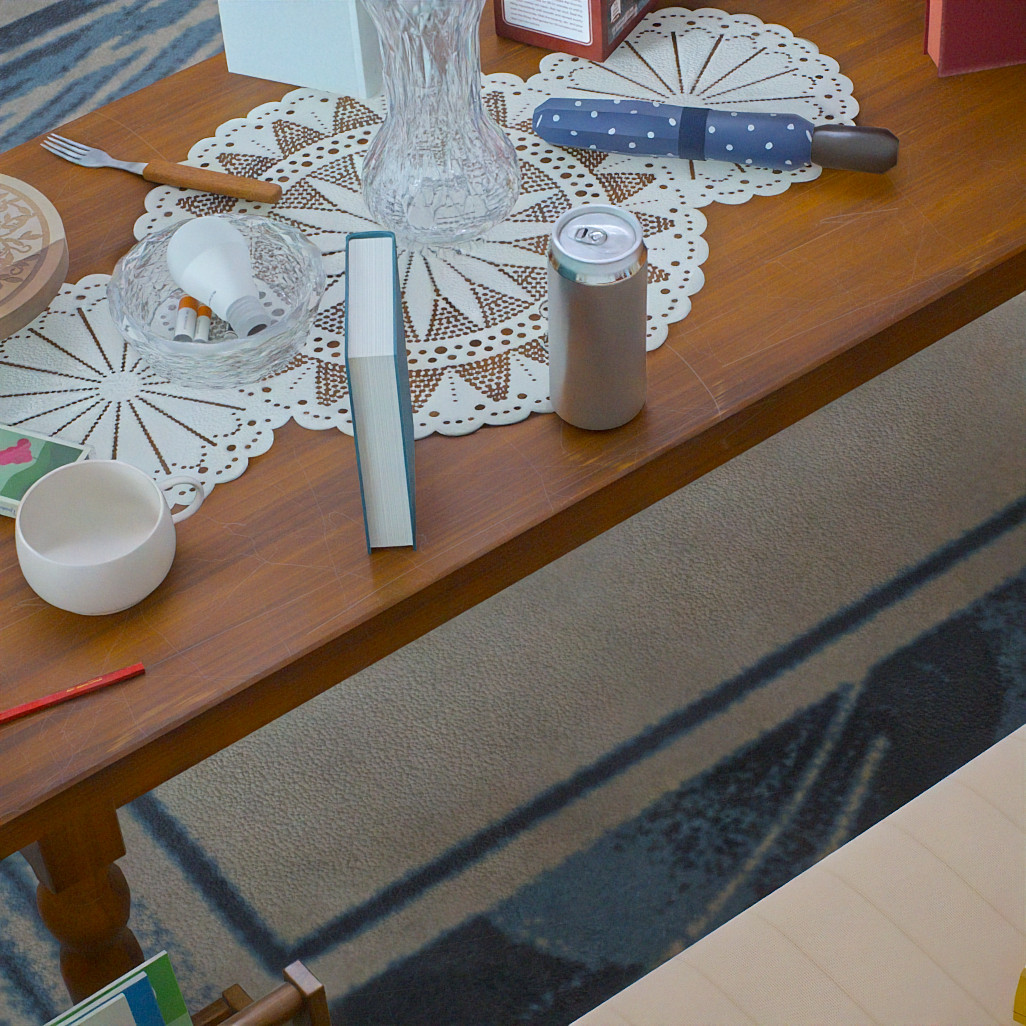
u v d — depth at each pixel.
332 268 2.003
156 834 2.241
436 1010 2.101
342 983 2.124
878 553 2.425
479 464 1.851
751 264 1.985
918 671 2.323
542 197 2.050
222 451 1.870
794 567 2.419
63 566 1.724
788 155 2.030
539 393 1.895
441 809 2.244
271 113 2.147
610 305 1.774
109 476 1.801
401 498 1.763
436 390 1.903
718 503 2.481
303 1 2.109
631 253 1.756
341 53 2.129
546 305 1.961
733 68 2.159
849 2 2.220
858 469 2.503
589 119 2.057
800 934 1.521
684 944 2.133
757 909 1.547
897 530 2.444
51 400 1.918
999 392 2.567
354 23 2.102
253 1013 1.631
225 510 1.832
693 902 2.162
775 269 1.980
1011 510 2.454
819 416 2.556
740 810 2.226
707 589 2.405
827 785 2.239
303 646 1.740
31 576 1.747
